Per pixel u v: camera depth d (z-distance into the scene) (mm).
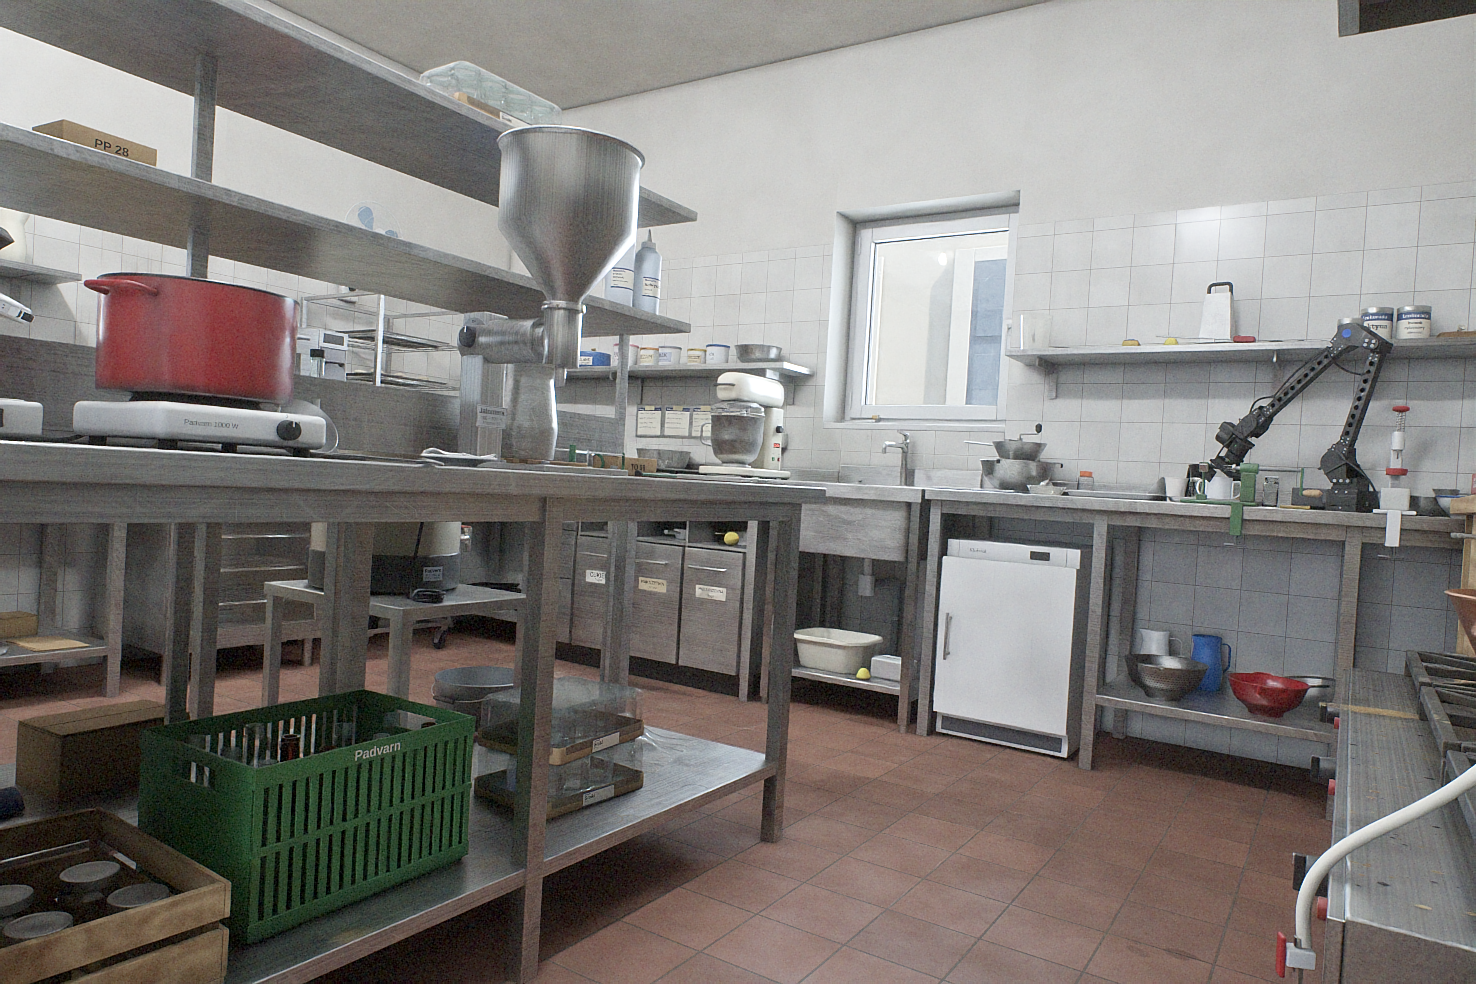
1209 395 3477
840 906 1990
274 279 4308
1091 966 1797
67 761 1797
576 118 5226
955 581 3384
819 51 4380
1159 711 3005
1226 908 2095
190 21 1529
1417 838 948
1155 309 3582
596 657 4291
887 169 4199
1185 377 3522
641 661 4149
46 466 941
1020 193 3873
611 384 5052
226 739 1558
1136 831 2555
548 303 1701
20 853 1352
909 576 3440
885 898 2042
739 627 3814
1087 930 1947
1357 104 3244
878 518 3535
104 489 1039
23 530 3553
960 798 2745
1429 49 3137
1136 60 3637
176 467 1044
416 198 4923
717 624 3860
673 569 3987
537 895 1634
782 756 2329
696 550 3923
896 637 4071
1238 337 3184
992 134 3941
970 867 2240
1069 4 3778
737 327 4617
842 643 3634
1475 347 2877
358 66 1672
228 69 1712
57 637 3353
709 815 2484
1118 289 3656
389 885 1497
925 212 4270
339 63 1658
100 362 1225
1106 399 3674
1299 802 2899
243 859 1302
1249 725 2867
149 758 1430
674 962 1720
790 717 3582
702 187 4750
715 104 4715
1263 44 3402
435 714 1678
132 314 1199
